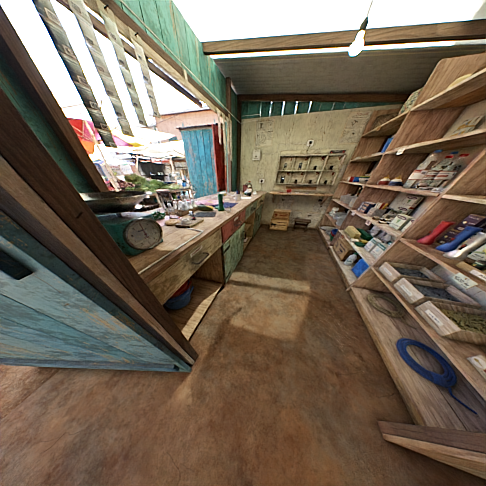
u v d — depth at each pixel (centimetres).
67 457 56.3
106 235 24.6
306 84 160.5
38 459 55.8
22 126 14.8
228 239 114.8
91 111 59.4
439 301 72.2
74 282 21.6
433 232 79.7
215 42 115.2
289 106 190.6
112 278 27.4
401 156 128.1
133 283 31.9
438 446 44.5
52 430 62.2
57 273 19.5
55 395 72.0
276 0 85.7
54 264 19.2
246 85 173.9
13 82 47.0
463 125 97.0
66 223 19.7
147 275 44.1
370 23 92.9
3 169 14.5
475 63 92.1
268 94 185.6
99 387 74.7
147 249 57.1
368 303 112.8
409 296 79.9
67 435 61.0
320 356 87.9
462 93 86.5
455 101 95.9
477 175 65.9
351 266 158.3
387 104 167.5
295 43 105.2
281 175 245.0
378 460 55.9
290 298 128.9
